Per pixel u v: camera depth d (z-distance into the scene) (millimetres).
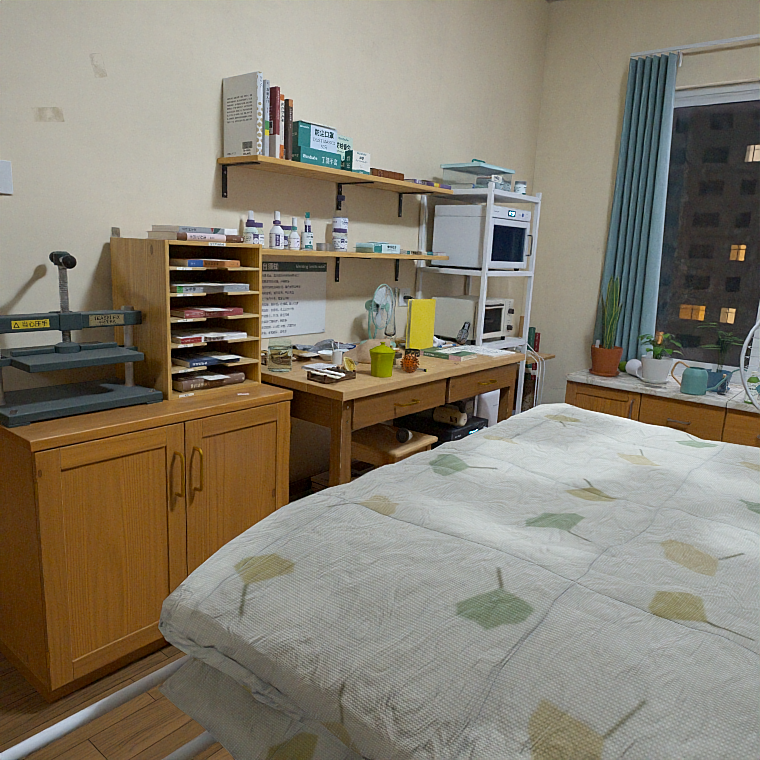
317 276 2645
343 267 2765
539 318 4058
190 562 1830
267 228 2406
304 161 2272
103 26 1824
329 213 2645
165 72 1990
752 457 602
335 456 2010
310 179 2532
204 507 1843
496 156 3578
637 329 3639
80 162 1838
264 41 2255
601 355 3448
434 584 335
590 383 3386
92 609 1620
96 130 1857
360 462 2995
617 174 3508
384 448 2362
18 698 1633
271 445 2007
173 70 2010
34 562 1522
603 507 459
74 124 1807
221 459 1861
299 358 2384
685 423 3096
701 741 242
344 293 2798
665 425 3192
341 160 2514
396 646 300
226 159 2151
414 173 3036
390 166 2893
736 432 2991
